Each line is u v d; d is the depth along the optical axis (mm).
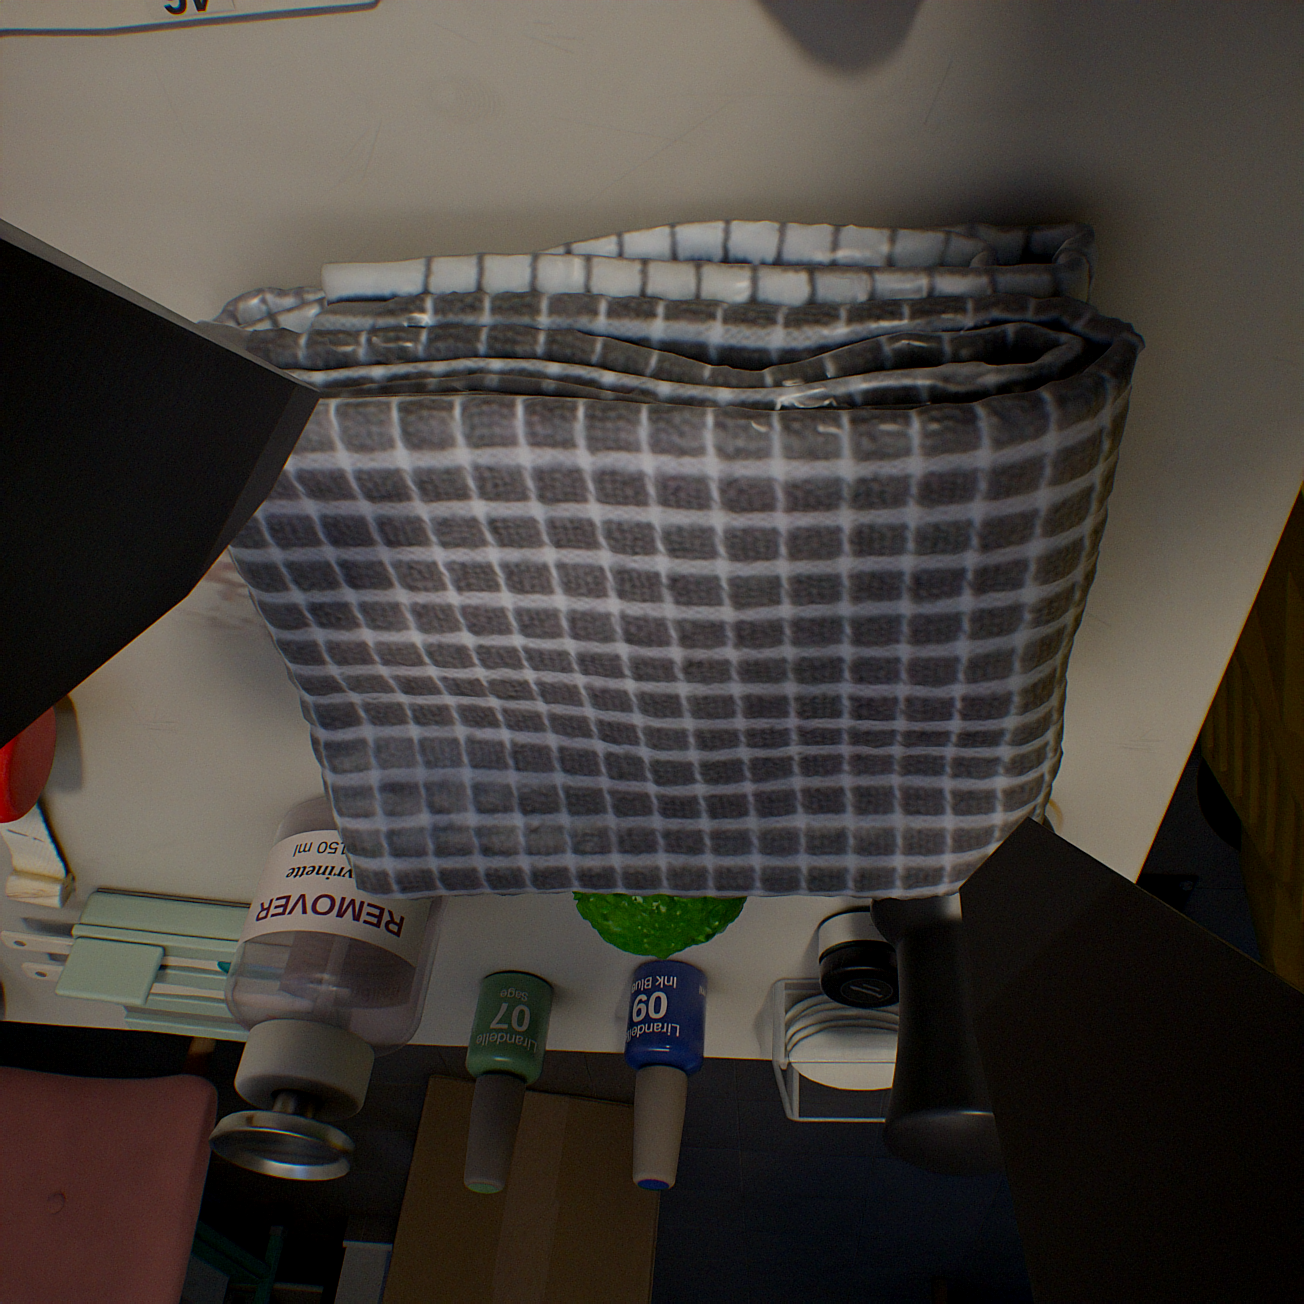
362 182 242
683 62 220
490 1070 476
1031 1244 89
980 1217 3012
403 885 294
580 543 221
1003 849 113
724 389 204
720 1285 3656
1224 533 293
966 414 192
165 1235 979
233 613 342
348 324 226
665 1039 456
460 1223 2381
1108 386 195
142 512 69
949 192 234
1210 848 1728
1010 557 214
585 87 224
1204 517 290
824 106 224
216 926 460
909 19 211
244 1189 3294
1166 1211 81
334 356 222
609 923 351
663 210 241
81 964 446
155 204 248
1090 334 205
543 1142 2511
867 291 220
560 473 209
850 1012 472
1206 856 1743
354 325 226
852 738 254
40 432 52
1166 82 215
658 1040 456
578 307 222
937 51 215
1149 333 254
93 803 424
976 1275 3399
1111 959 94
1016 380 198
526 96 226
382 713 275
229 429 74
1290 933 1158
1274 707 955
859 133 227
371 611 245
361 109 230
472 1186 454
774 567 216
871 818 274
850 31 213
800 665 235
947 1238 3156
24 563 58
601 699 254
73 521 61
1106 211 235
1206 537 295
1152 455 277
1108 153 226
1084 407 193
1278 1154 76
